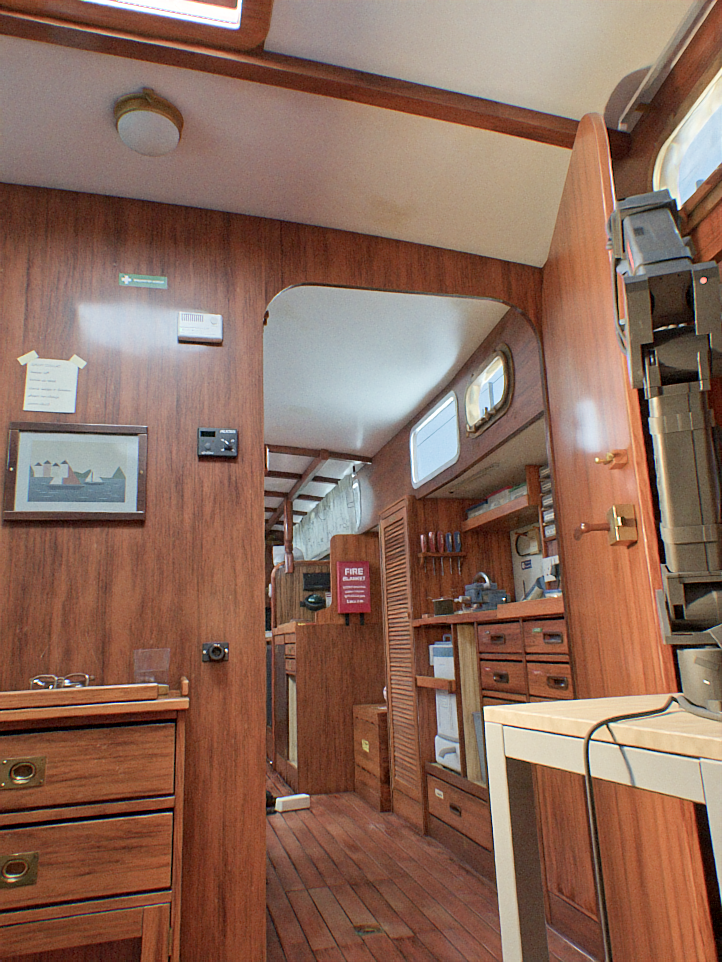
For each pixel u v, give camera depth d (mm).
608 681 1476
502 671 2451
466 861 2729
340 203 1900
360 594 4298
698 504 750
